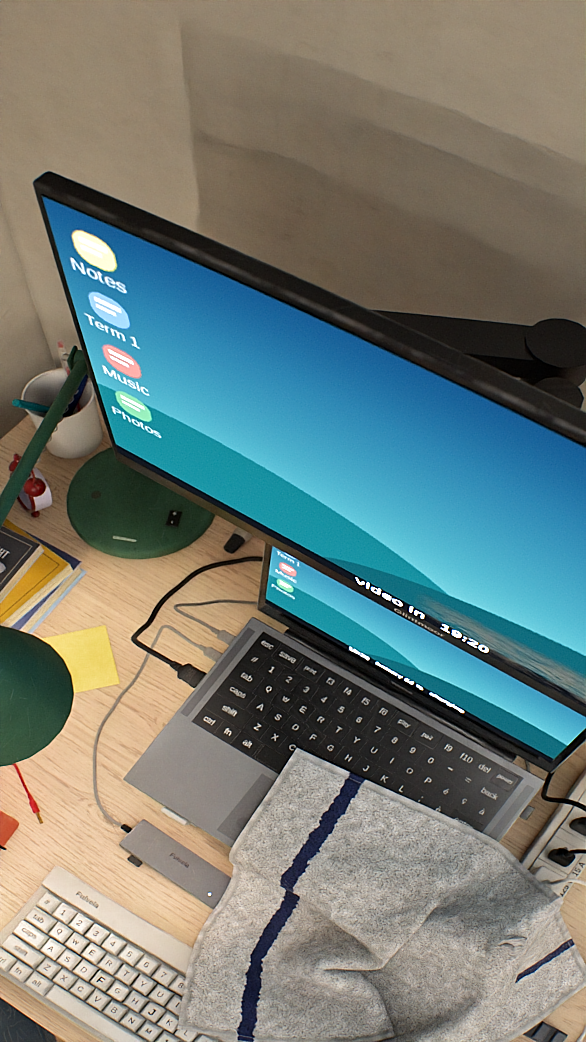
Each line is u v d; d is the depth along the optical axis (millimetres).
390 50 605
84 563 1148
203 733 959
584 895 958
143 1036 868
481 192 669
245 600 1125
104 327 619
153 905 956
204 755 952
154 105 781
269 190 795
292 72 669
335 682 954
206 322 543
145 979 896
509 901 845
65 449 1194
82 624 1110
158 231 500
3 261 1125
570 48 530
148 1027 872
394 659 896
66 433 1159
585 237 649
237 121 745
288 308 487
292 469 636
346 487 614
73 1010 879
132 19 706
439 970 849
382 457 558
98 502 1161
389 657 899
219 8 651
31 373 1314
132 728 1050
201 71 717
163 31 700
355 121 678
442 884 863
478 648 705
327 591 870
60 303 1183
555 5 511
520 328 657
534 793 899
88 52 766
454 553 604
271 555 878
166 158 833
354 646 921
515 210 665
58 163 931
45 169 953
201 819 935
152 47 722
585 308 706
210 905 943
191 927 945
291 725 948
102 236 528
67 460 1218
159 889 964
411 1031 862
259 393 577
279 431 602
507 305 752
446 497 554
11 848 983
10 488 759
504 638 665
